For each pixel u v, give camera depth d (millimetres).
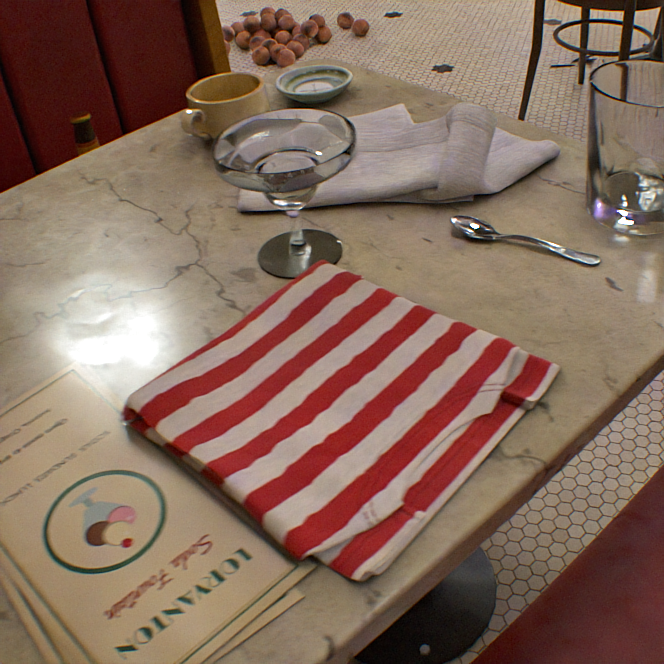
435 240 708
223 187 819
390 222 737
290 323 624
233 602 444
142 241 754
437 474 503
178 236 754
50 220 807
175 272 708
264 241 732
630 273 646
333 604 441
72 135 1313
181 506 501
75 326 662
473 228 711
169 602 447
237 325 629
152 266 719
